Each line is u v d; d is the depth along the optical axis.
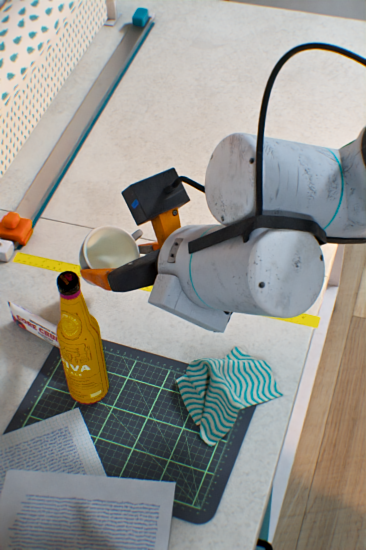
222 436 1.149
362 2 3.079
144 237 1.398
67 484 1.108
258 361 1.210
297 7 3.170
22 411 1.183
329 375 2.302
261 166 0.882
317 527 2.020
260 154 0.880
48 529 1.069
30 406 1.188
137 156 1.529
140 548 1.051
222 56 1.722
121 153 1.535
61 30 1.583
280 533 2.012
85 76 1.688
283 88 1.649
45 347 1.257
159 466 1.123
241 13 1.823
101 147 1.547
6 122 1.450
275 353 1.241
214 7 1.841
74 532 1.066
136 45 1.744
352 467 2.121
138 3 1.858
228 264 0.918
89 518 1.077
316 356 2.217
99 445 1.146
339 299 2.472
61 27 1.578
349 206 0.967
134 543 1.055
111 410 1.181
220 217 0.945
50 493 1.101
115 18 1.808
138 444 1.146
